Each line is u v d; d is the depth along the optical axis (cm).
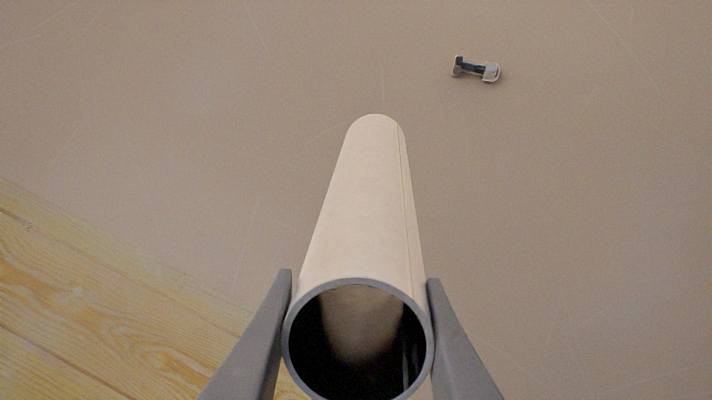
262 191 67.0
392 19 74.2
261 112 70.1
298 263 64.6
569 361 61.7
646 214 66.7
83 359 61.4
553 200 67.1
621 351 62.1
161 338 62.1
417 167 68.1
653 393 60.8
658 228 66.2
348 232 17.8
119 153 68.3
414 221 21.9
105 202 66.5
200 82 71.2
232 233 65.5
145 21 73.7
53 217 66.0
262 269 64.3
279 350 15.5
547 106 70.7
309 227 65.8
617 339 62.4
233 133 69.2
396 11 74.5
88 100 70.3
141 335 62.2
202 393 12.5
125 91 70.7
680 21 74.5
